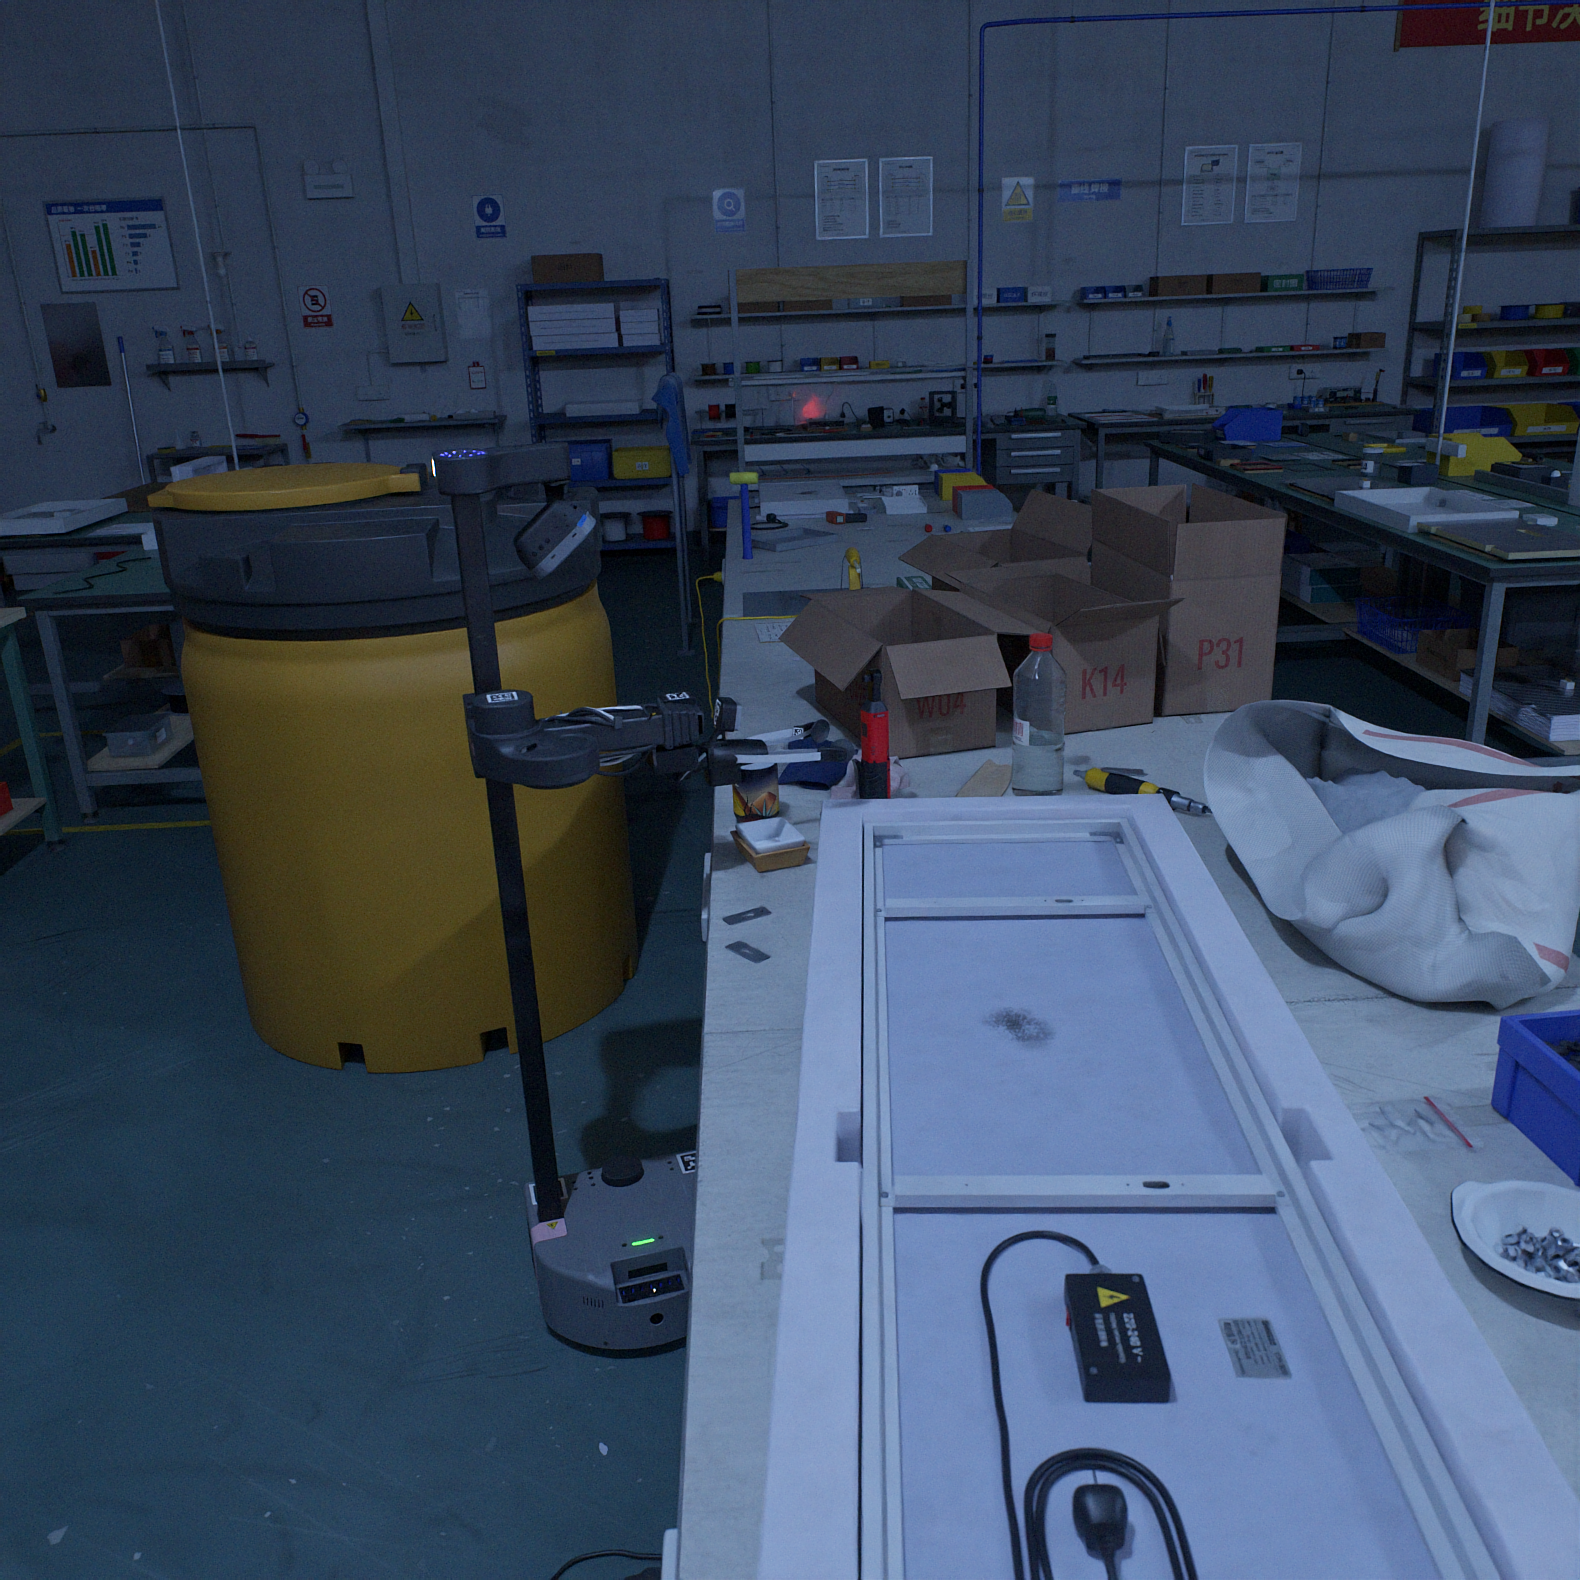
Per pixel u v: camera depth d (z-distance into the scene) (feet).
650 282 27.132
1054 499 12.047
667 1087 9.710
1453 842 5.800
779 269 19.693
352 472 10.110
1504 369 28.161
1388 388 29.660
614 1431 6.782
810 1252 3.955
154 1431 6.895
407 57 26.779
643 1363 7.207
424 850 9.474
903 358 28.557
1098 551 10.689
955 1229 4.269
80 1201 8.716
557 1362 7.237
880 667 8.721
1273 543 9.222
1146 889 6.487
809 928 6.632
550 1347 7.343
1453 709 17.253
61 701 14.765
